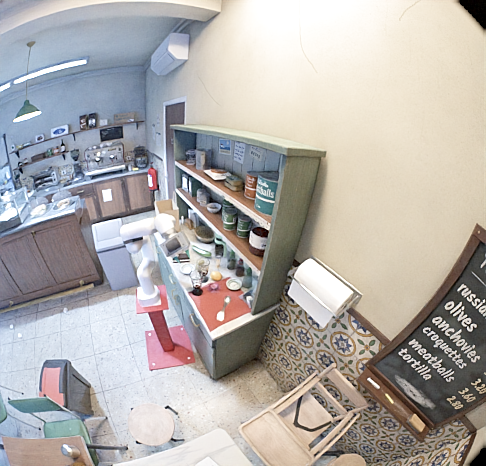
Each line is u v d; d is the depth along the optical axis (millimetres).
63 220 1584
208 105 1288
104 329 1719
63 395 744
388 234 541
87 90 2386
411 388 425
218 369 1321
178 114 1853
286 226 782
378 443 518
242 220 1057
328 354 884
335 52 451
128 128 3252
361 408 600
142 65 2588
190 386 1390
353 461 496
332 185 696
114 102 2814
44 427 490
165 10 704
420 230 433
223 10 763
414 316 472
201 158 1233
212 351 1079
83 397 983
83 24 719
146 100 2982
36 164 2493
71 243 1751
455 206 311
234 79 965
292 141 733
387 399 480
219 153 1294
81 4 337
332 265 786
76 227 1706
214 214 1326
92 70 2166
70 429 577
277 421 661
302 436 696
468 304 270
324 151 644
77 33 828
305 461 462
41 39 585
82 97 2408
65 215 1554
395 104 377
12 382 817
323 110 613
